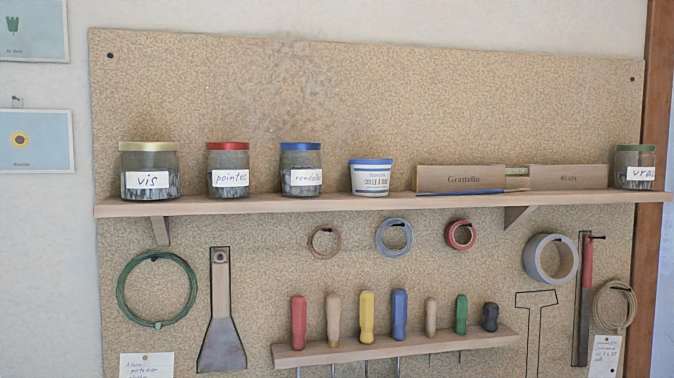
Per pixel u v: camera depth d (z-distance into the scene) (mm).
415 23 880
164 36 767
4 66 733
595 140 979
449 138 902
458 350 953
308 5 832
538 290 983
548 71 938
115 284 788
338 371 897
